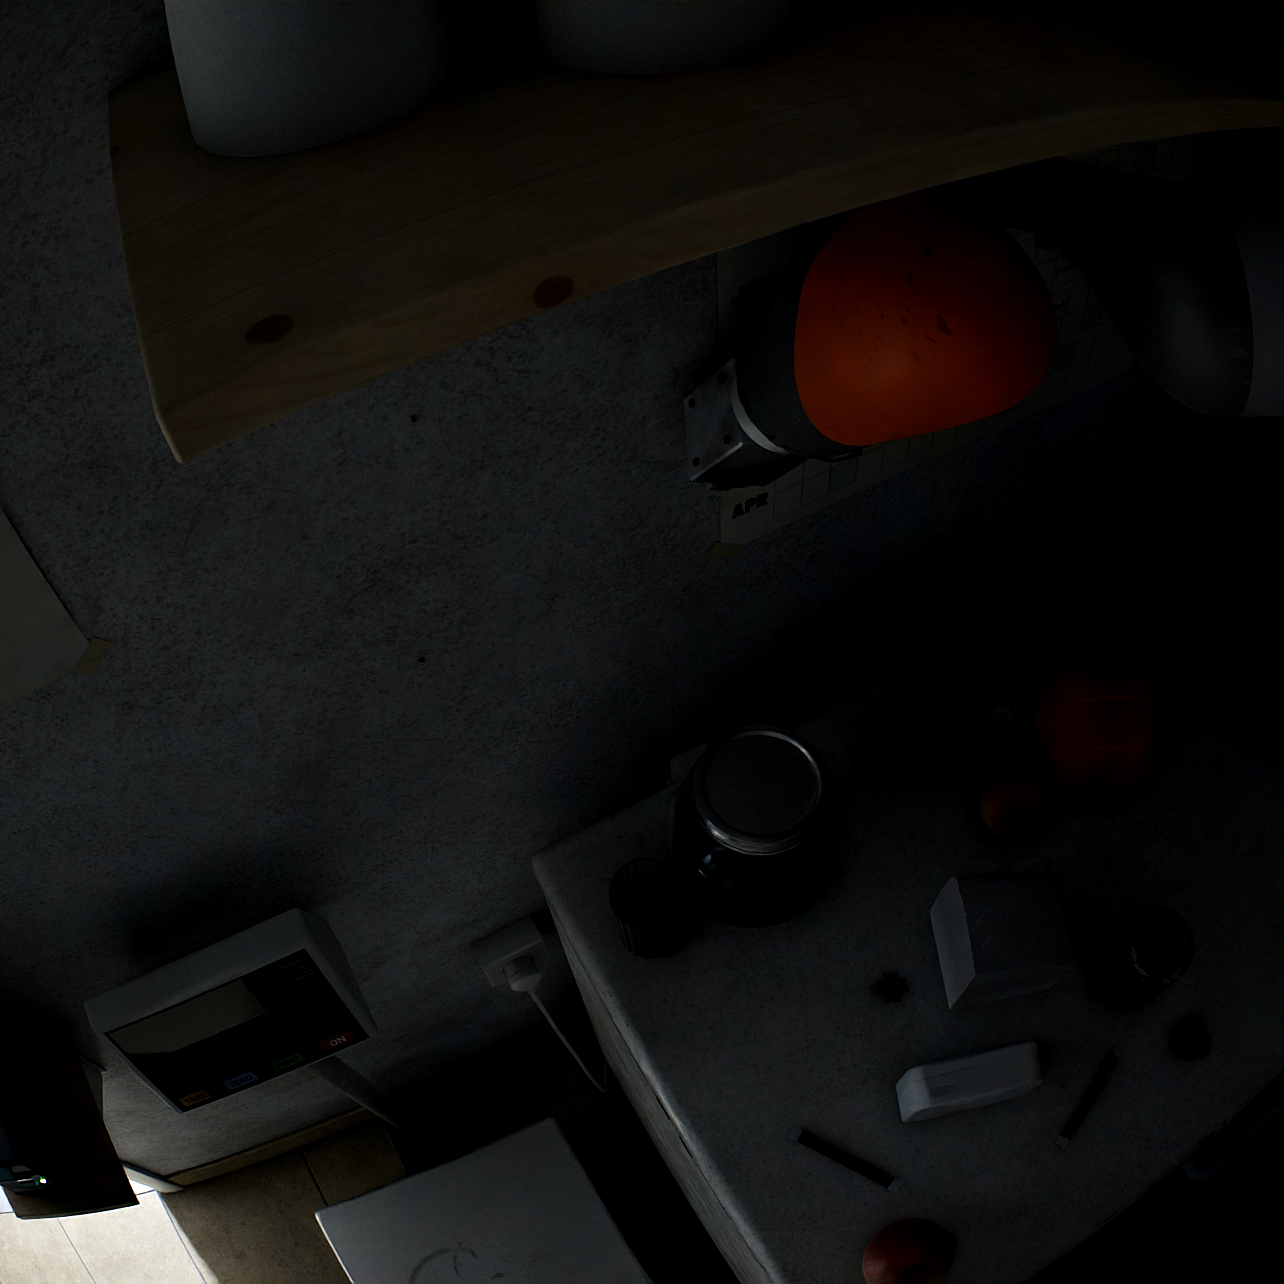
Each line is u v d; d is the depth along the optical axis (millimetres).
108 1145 919
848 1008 953
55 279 468
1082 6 405
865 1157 871
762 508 930
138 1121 1298
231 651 743
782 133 318
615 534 862
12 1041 979
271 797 895
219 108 316
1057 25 384
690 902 1021
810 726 1122
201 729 786
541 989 1574
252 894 994
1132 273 505
